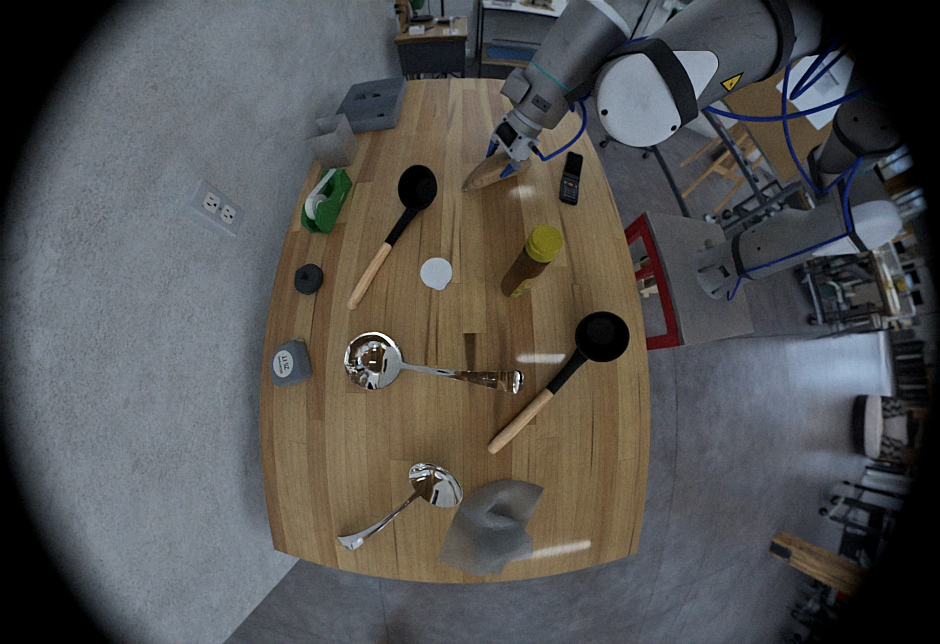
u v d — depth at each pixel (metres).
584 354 0.350
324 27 0.382
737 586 0.765
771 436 1.092
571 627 0.849
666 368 1.242
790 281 1.435
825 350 1.252
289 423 0.339
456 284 0.391
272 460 0.322
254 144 0.331
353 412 0.346
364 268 0.397
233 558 0.229
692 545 0.947
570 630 0.842
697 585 0.841
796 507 0.877
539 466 0.331
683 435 1.145
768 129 0.445
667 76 0.104
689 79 0.097
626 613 0.847
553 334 0.375
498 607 0.919
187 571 0.138
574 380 0.359
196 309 0.267
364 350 0.349
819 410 1.096
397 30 0.943
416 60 0.906
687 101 0.113
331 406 0.347
